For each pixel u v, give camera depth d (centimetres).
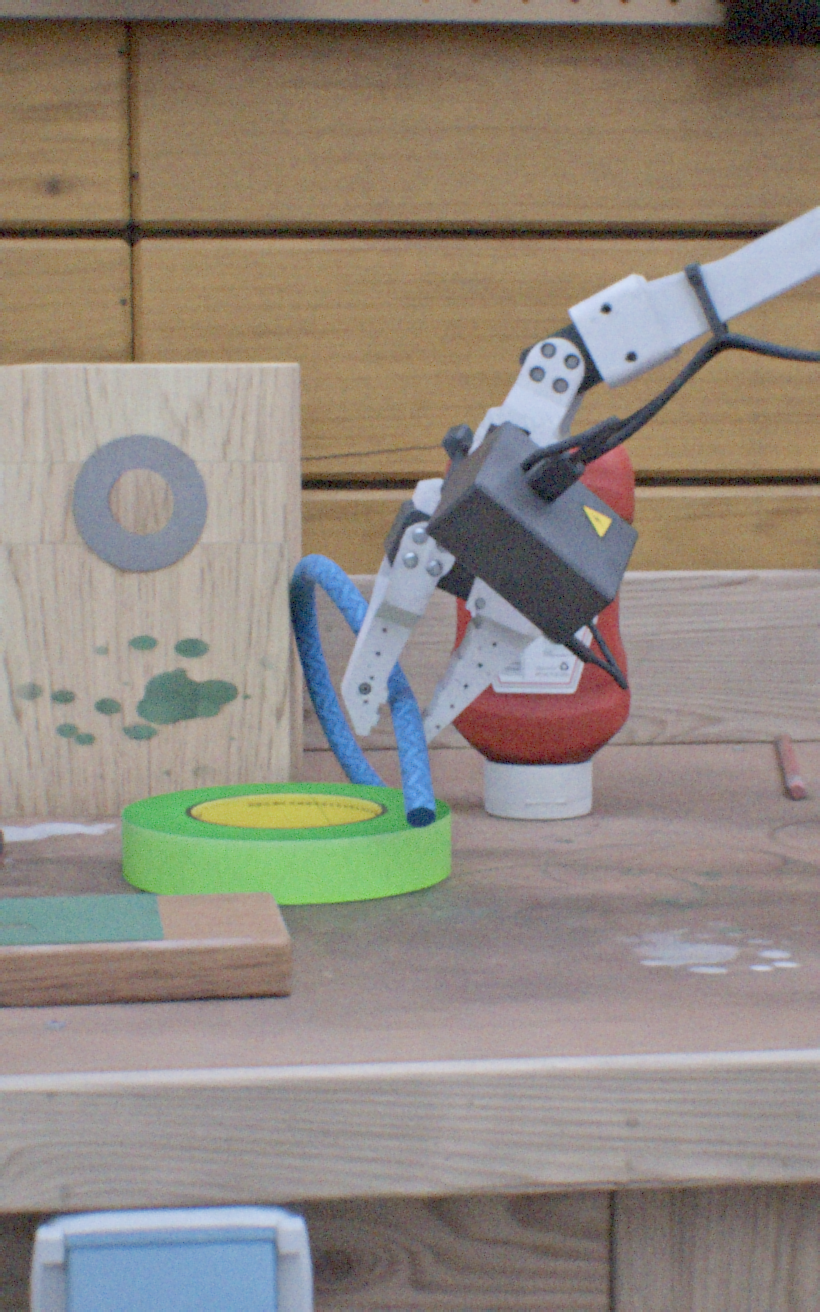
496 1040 79.9
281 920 87.6
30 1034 80.8
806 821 116.0
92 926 86.4
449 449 104.0
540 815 116.1
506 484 92.5
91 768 117.5
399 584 101.2
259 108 134.0
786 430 138.9
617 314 98.7
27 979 83.8
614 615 115.5
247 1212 76.8
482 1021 82.2
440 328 136.3
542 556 92.5
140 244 134.4
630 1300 83.0
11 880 103.8
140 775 117.5
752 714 138.3
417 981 87.3
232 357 135.3
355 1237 82.4
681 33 135.9
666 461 138.4
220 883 99.1
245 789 109.9
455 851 109.4
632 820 116.4
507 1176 77.7
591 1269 83.3
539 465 94.6
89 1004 84.4
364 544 137.2
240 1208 77.1
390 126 134.8
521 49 135.1
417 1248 82.6
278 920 87.4
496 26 134.8
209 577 116.5
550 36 135.2
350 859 99.2
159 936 84.9
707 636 137.5
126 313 134.6
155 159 133.7
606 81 135.8
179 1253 75.3
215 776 117.6
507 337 136.7
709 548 139.2
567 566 92.5
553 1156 77.8
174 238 135.2
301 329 135.5
